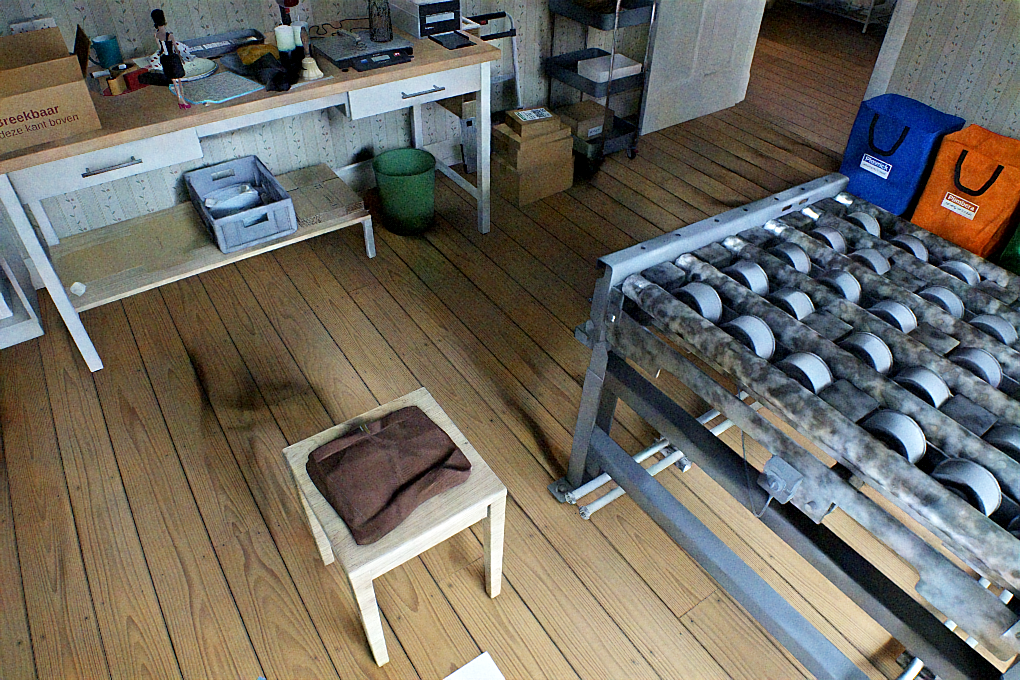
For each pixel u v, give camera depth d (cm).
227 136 271.0
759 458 202.6
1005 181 268.0
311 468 140.7
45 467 193.7
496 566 157.6
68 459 196.2
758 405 214.2
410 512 132.1
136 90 208.4
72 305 210.3
